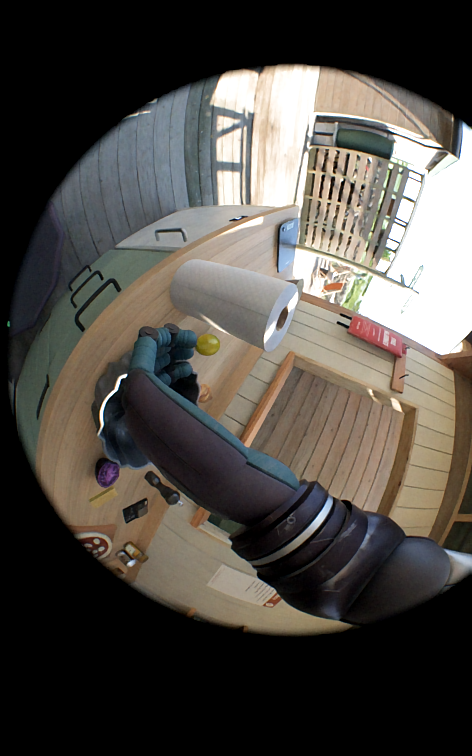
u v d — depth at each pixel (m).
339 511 0.053
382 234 2.236
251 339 0.269
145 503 0.297
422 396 0.732
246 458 0.060
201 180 0.750
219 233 0.336
